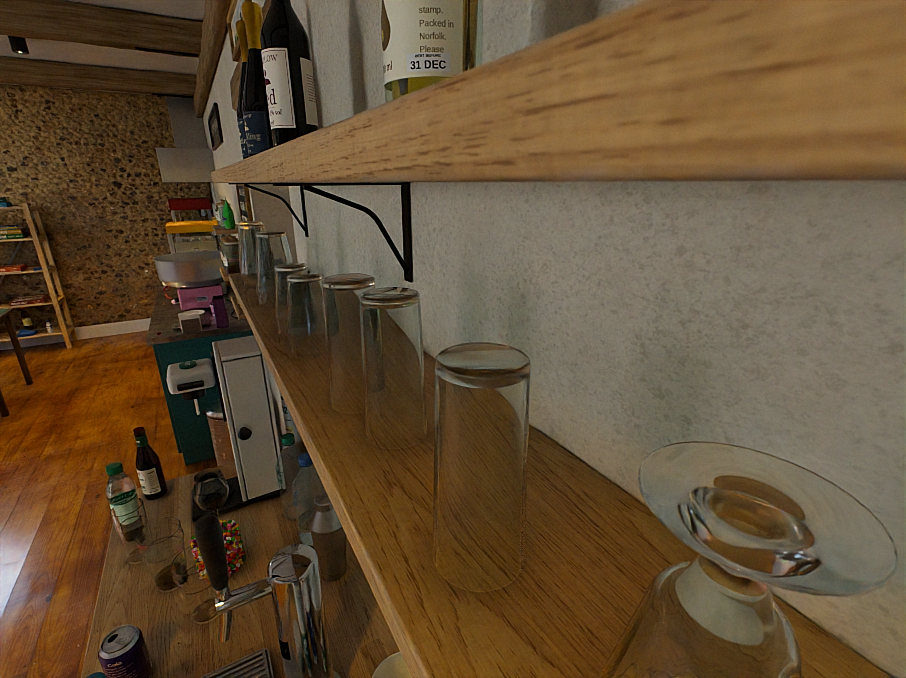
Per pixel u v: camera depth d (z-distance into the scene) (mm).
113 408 3756
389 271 776
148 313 5731
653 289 326
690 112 66
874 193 212
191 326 2780
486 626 265
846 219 223
